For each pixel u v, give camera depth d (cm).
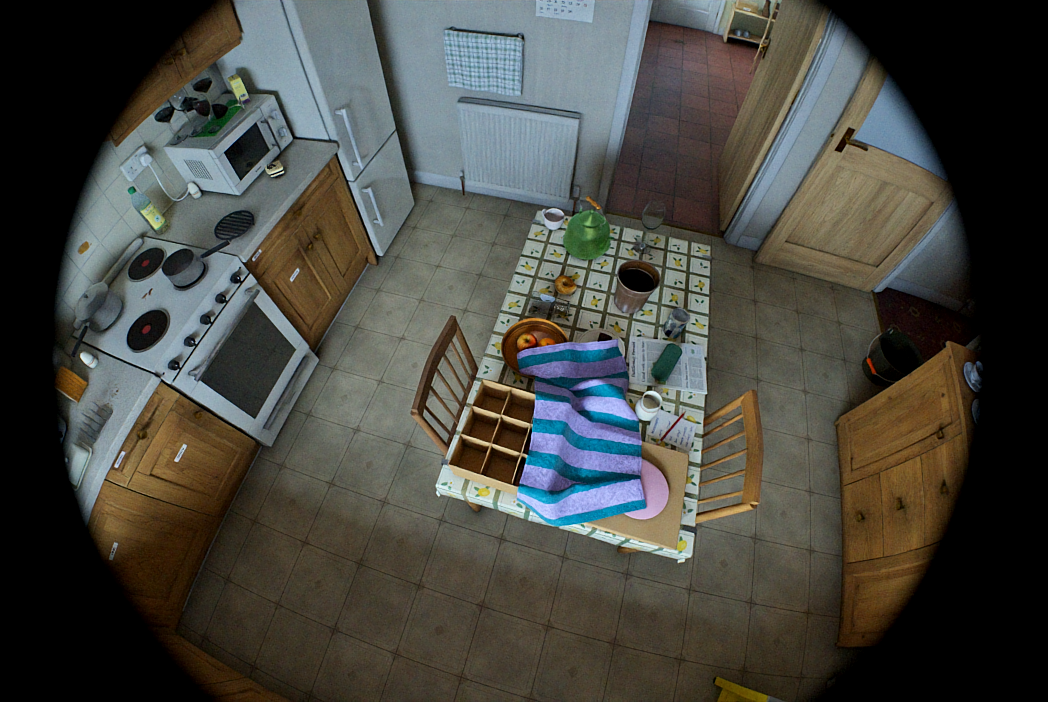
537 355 140.3
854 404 219.4
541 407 125.3
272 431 200.2
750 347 238.8
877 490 164.2
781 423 214.1
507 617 169.1
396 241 281.6
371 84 205.2
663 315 158.6
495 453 127.5
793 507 191.2
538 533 187.1
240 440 181.1
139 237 160.4
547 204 298.9
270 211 166.6
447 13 203.2
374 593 173.0
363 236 245.0
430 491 196.6
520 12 194.7
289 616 166.5
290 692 150.2
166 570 145.8
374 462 203.5
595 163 261.2
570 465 125.2
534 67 218.5
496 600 172.6
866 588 150.5
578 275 168.8
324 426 212.9
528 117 236.0
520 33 203.6
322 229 206.0
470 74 222.1
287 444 207.5
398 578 176.6
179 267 148.9
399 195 269.2
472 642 163.9
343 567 178.2
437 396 143.0
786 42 206.5
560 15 190.9
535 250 175.9
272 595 170.6
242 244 156.8
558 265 171.5
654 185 314.1
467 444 128.8
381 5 205.7
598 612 170.0
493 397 140.3
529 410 137.9
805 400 221.0
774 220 256.2
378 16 211.6
